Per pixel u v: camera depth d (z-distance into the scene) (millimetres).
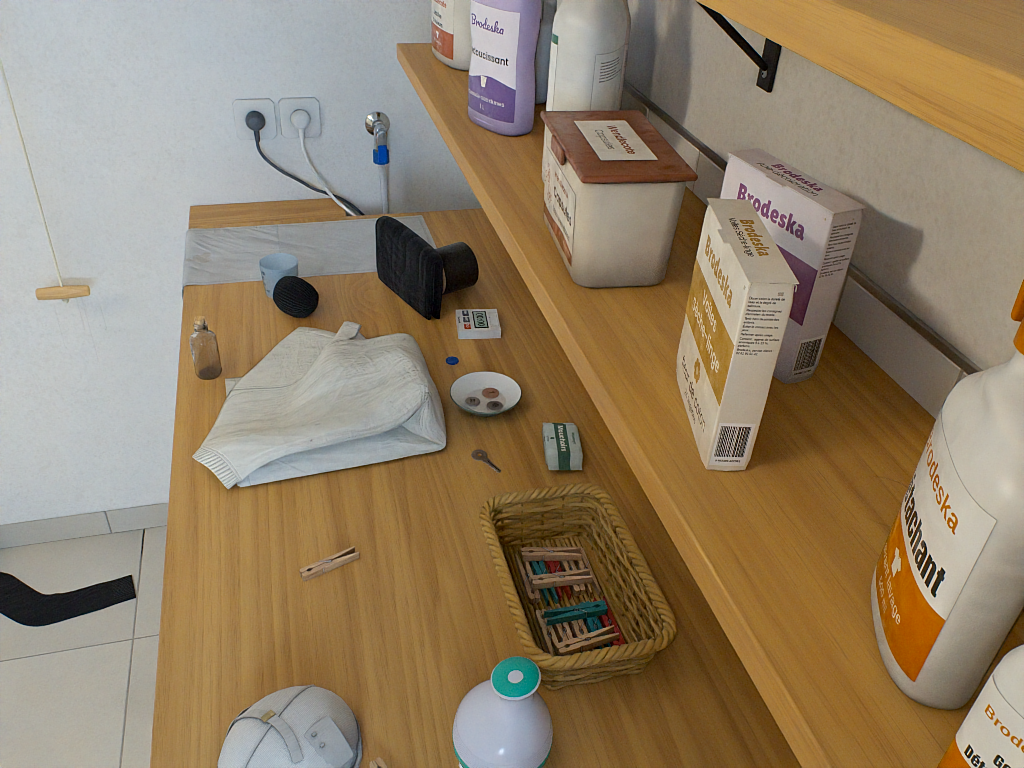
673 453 621
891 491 600
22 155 1716
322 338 1433
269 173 1864
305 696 845
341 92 1808
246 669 922
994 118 289
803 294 657
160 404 2113
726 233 575
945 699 448
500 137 1138
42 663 1955
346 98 1817
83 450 2130
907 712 456
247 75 1741
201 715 875
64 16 1601
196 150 1797
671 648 973
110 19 1623
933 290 665
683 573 1066
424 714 889
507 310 1564
